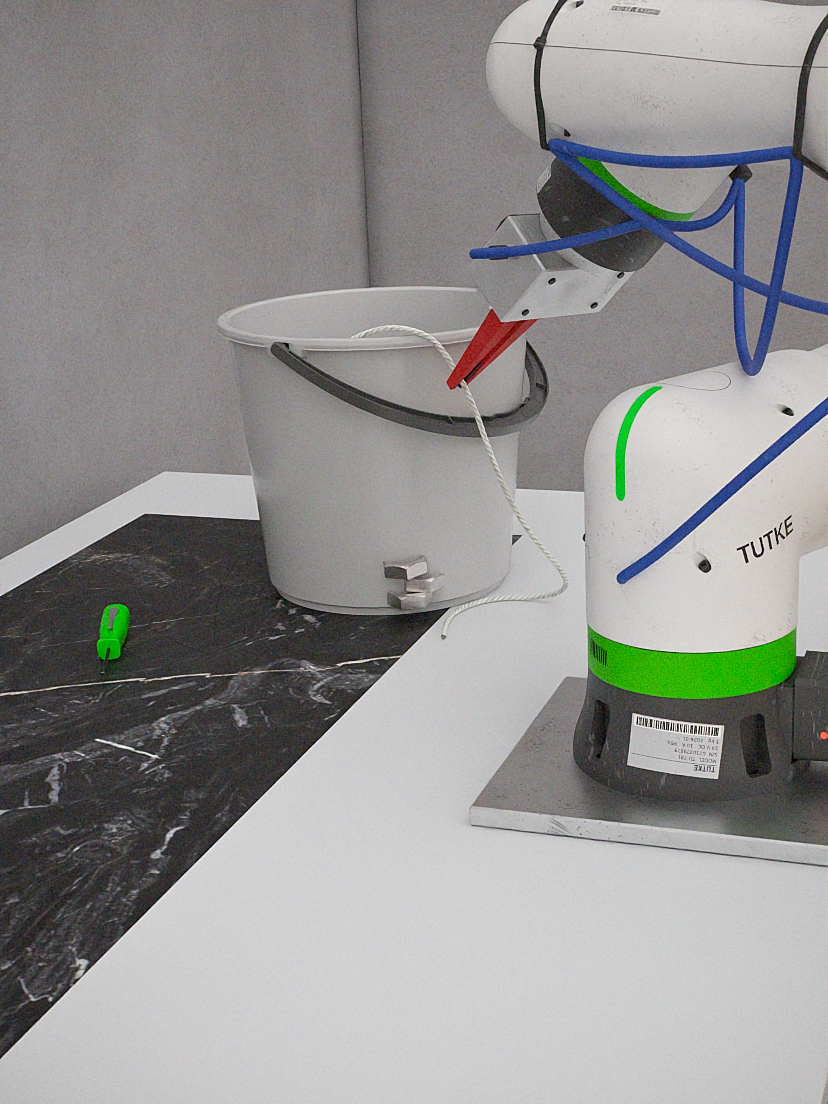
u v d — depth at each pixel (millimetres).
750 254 2600
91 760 1242
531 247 1195
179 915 1022
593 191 1230
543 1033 889
